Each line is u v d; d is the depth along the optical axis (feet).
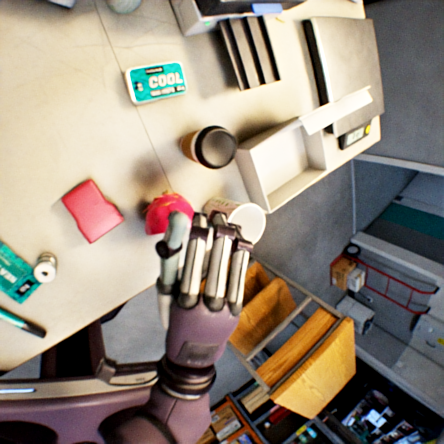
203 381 0.685
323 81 1.588
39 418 0.998
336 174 6.926
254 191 1.563
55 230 1.101
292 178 1.829
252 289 5.270
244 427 6.765
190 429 0.676
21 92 0.809
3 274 0.967
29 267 1.051
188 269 0.621
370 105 1.907
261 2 0.845
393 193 9.918
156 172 1.300
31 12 0.691
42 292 1.144
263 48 1.144
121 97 1.066
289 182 1.792
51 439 1.014
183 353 0.659
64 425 1.106
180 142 1.312
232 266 0.680
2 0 0.604
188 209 1.144
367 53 1.681
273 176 1.731
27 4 0.666
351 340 3.448
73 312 1.278
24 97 0.825
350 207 7.974
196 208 1.506
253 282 5.207
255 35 1.093
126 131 1.141
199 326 0.606
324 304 3.511
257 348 3.472
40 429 0.985
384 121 5.281
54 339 1.252
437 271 5.934
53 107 0.914
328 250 8.045
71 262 1.195
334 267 8.439
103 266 1.304
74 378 1.286
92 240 1.109
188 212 1.152
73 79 0.915
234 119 1.434
